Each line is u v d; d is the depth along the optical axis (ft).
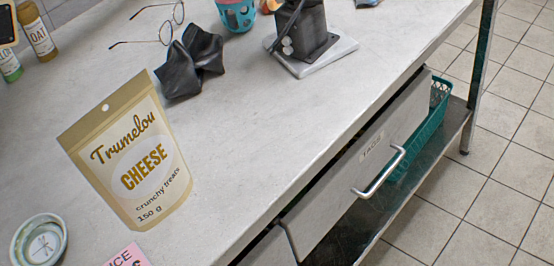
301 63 2.484
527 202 4.783
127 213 1.611
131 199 1.584
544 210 4.691
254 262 1.963
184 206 1.821
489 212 4.709
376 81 2.428
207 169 1.978
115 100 1.482
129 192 1.568
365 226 3.761
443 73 6.473
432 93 4.676
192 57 2.473
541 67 6.550
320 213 2.360
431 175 5.113
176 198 1.786
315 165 2.040
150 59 2.608
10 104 2.299
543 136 5.517
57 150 2.037
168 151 1.710
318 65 2.488
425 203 4.825
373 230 3.730
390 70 2.496
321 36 2.533
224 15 2.653
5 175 1.889
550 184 4.953
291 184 1.927
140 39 2.774
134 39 2.776
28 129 2.144
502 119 5.761
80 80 2.465
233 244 1.703
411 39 2.712
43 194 1.821
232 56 2.613
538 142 5.445
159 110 1.667
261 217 1.810
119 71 2.525
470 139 5.134
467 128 5.017
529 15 7.623
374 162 2.730
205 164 2.000
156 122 1.645
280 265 2.192
